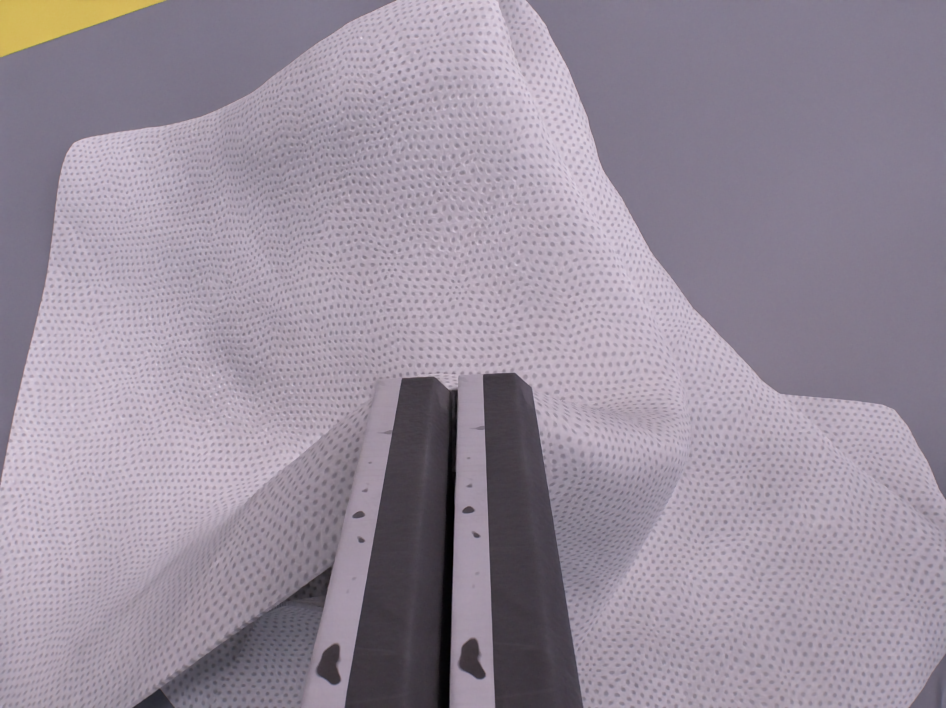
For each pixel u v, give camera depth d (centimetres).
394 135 16.2
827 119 23.2
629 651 17.4
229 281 19.3
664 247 21.6
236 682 17.0
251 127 18.7
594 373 16.1
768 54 24.0
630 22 24.4
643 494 13.6
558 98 17.4
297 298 17.9
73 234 21.1
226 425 18.8
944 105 23.4
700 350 18.8
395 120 16.2
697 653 17.3
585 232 15.7
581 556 14.7
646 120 23.1
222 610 11.7
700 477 18.2
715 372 18.7
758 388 18.9
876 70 23.8
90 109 23.0
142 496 18.3
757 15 24.5
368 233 16.6
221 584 12.1
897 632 16.5
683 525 18.0
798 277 21.4
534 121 15.4
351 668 5.7
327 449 11.8
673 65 23.8
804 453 18.1
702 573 17.7
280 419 18.4
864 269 21.5
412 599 6.3
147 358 19.9
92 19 24.1
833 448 18.3
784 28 24.4
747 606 17.4
